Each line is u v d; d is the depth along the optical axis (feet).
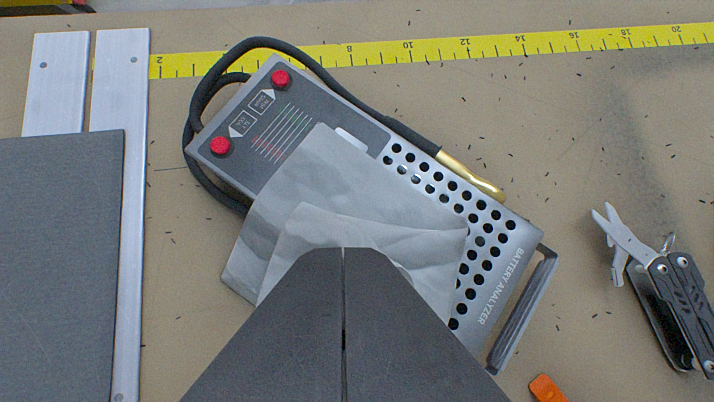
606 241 0.678
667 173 0.725
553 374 0.609
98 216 0.607
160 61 0.710
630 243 0.627
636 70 0.787
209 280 0.610
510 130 0.726
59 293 0.571
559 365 0.614
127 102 0.673
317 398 0.178
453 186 0.566
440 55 0.760
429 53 0.759
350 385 0.185
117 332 0.570
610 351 0.626
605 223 0.633
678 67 0.797
